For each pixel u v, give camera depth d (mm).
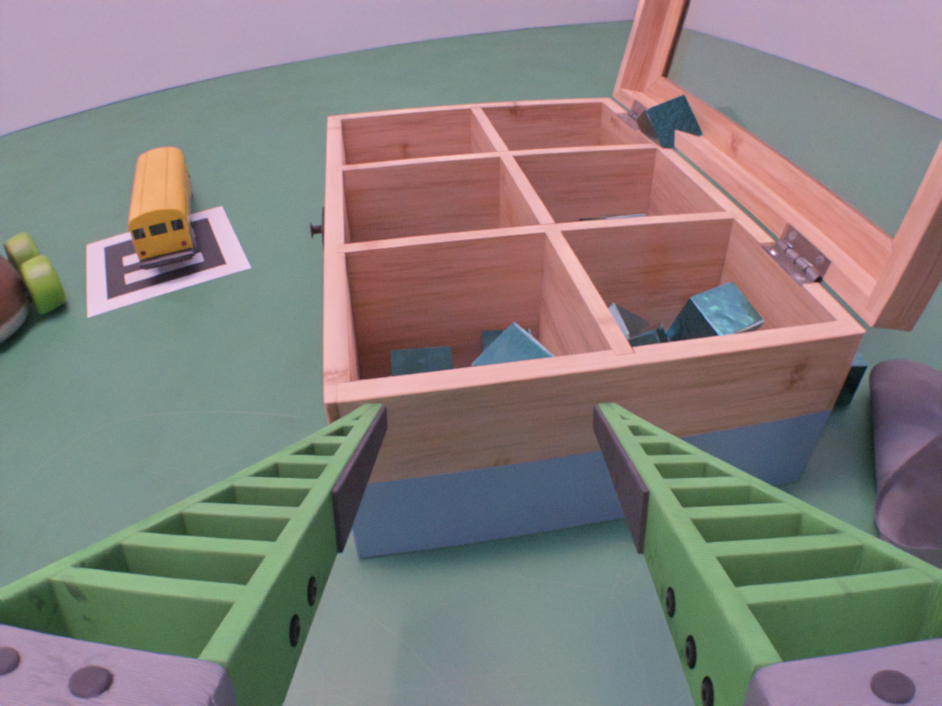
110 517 214
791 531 88
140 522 87
